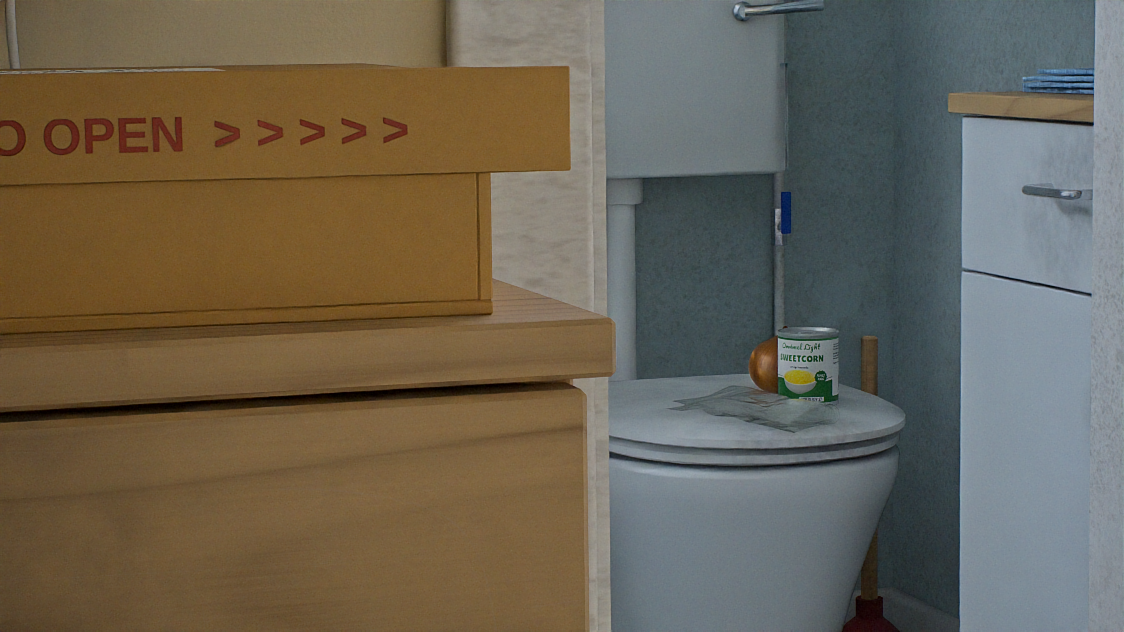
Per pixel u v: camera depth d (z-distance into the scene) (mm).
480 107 685
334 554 668
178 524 654
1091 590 2103
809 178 3423
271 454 659
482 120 686
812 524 2729
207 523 656
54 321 667
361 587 671
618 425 2760
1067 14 2984
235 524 659
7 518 641
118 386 644
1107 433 2066
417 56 986
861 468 2738
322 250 681
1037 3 3052
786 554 2737
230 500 658
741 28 3190
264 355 655
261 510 660
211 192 672
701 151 3192
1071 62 2981
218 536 658
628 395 2927
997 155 2489
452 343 670
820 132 3420
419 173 683
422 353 668
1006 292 2484
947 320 3325
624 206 3216
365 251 684
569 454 684
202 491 655
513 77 686
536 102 689
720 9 3179
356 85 677
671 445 2702
